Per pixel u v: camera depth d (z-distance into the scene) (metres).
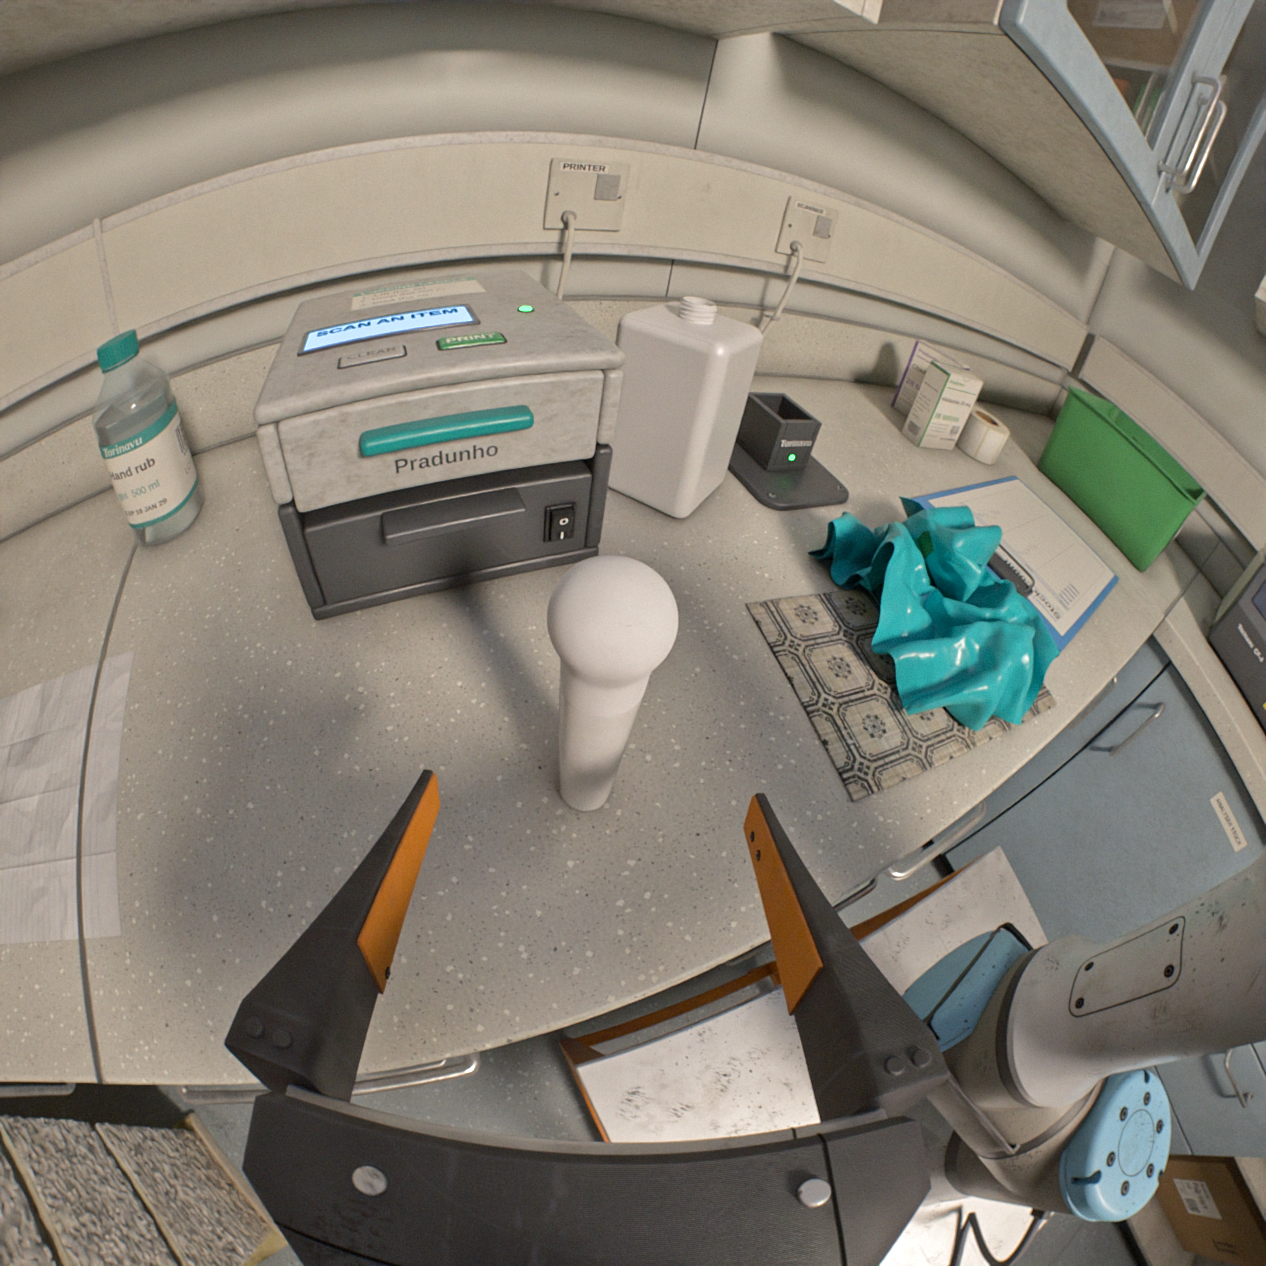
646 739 0.305
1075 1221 0.427
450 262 0.436
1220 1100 0.280
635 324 0.337
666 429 0.381
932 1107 0.233
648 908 0.243
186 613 0.305
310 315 0.295
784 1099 0.281
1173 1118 0.354
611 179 0.389
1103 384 0.848
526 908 0.235
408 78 0.250
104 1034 0.120
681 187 0.422
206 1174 0.387
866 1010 0.090
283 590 0.333
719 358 0.326
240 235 0.281
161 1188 0.271
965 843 1.036
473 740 0.288
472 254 0.413
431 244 0.386
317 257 0.341
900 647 0.332
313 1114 0.052
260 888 0.210
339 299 0.322
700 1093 0.283
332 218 0.318
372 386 0.224
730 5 0.197
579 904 0.240
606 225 0.431
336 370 0.228
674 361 0.341
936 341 0.753
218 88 0.166
